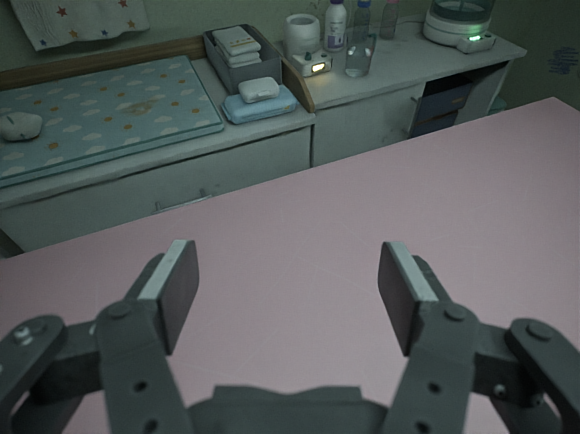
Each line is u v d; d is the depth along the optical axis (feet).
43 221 2.860
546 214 2.306
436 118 4.769
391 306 0.392
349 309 1.878
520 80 6.521
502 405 0.292
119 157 2.849
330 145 3.902
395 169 2.622
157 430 0.187
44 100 3.286
